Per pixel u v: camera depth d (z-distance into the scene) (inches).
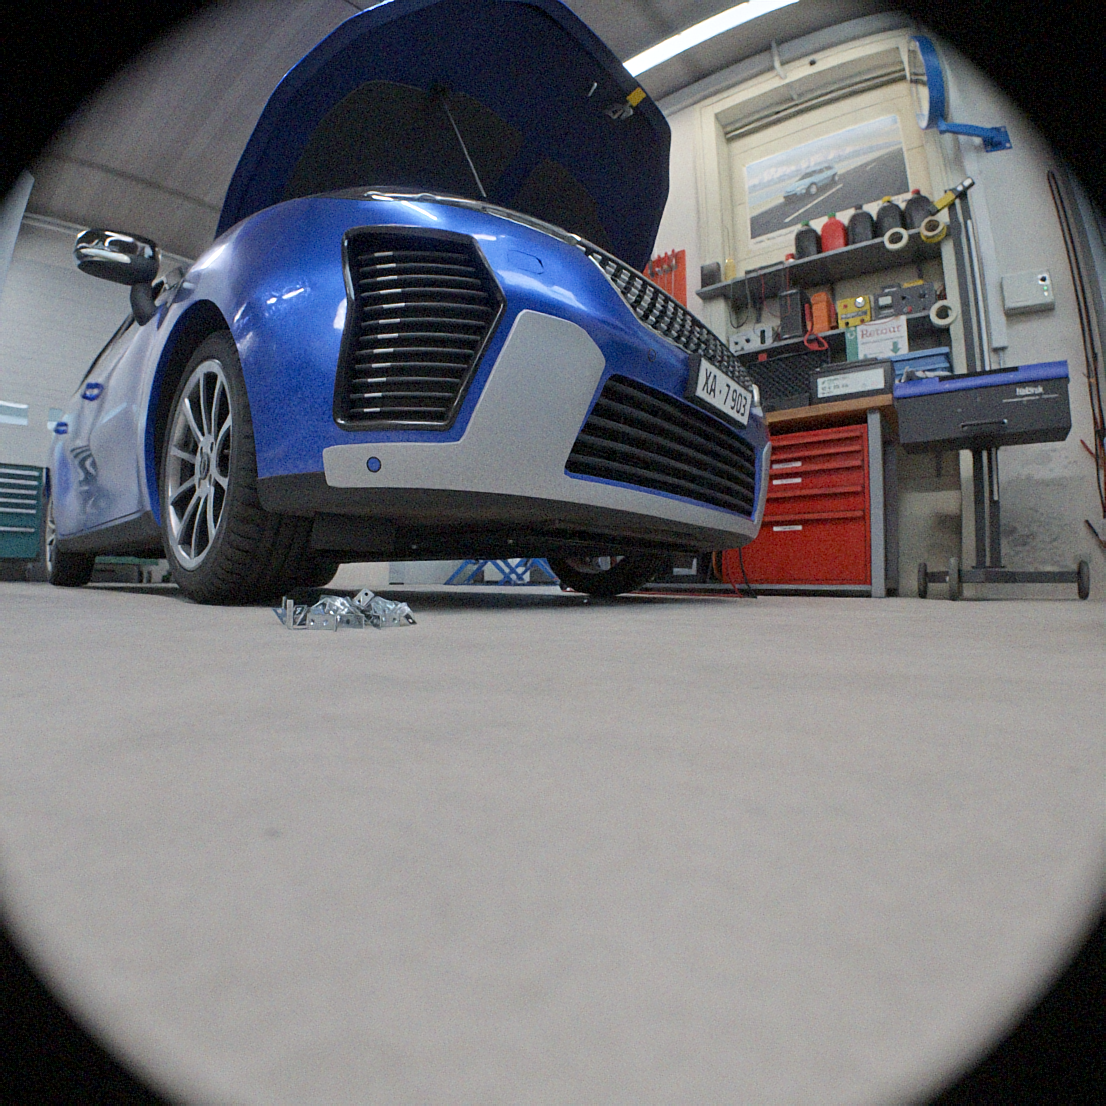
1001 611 44.84
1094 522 87.61
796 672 13.97
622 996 2.82
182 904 3.45
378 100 54.63
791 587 102.25
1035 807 4.94
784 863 4.27
